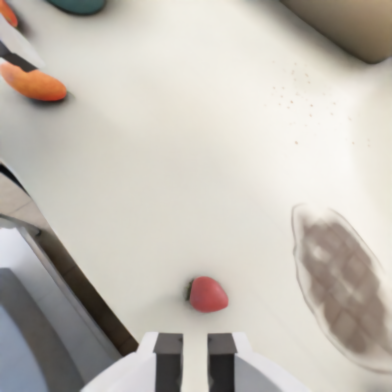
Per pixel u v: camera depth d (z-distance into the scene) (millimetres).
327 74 294
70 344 617
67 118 201
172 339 78
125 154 199
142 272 167
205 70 253
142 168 197
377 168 248
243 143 226
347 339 175
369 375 171
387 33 286
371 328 182
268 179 216
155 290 164
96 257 165
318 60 301
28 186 174
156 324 156
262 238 193
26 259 670
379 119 279
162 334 81
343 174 235
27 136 188
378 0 275
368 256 205
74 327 631
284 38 305
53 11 242
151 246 175
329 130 255
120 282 162
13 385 514
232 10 307
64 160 187
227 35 285
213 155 214
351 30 299
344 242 206
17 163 179
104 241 170
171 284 168
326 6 299
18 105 197
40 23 233
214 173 208
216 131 225
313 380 161
